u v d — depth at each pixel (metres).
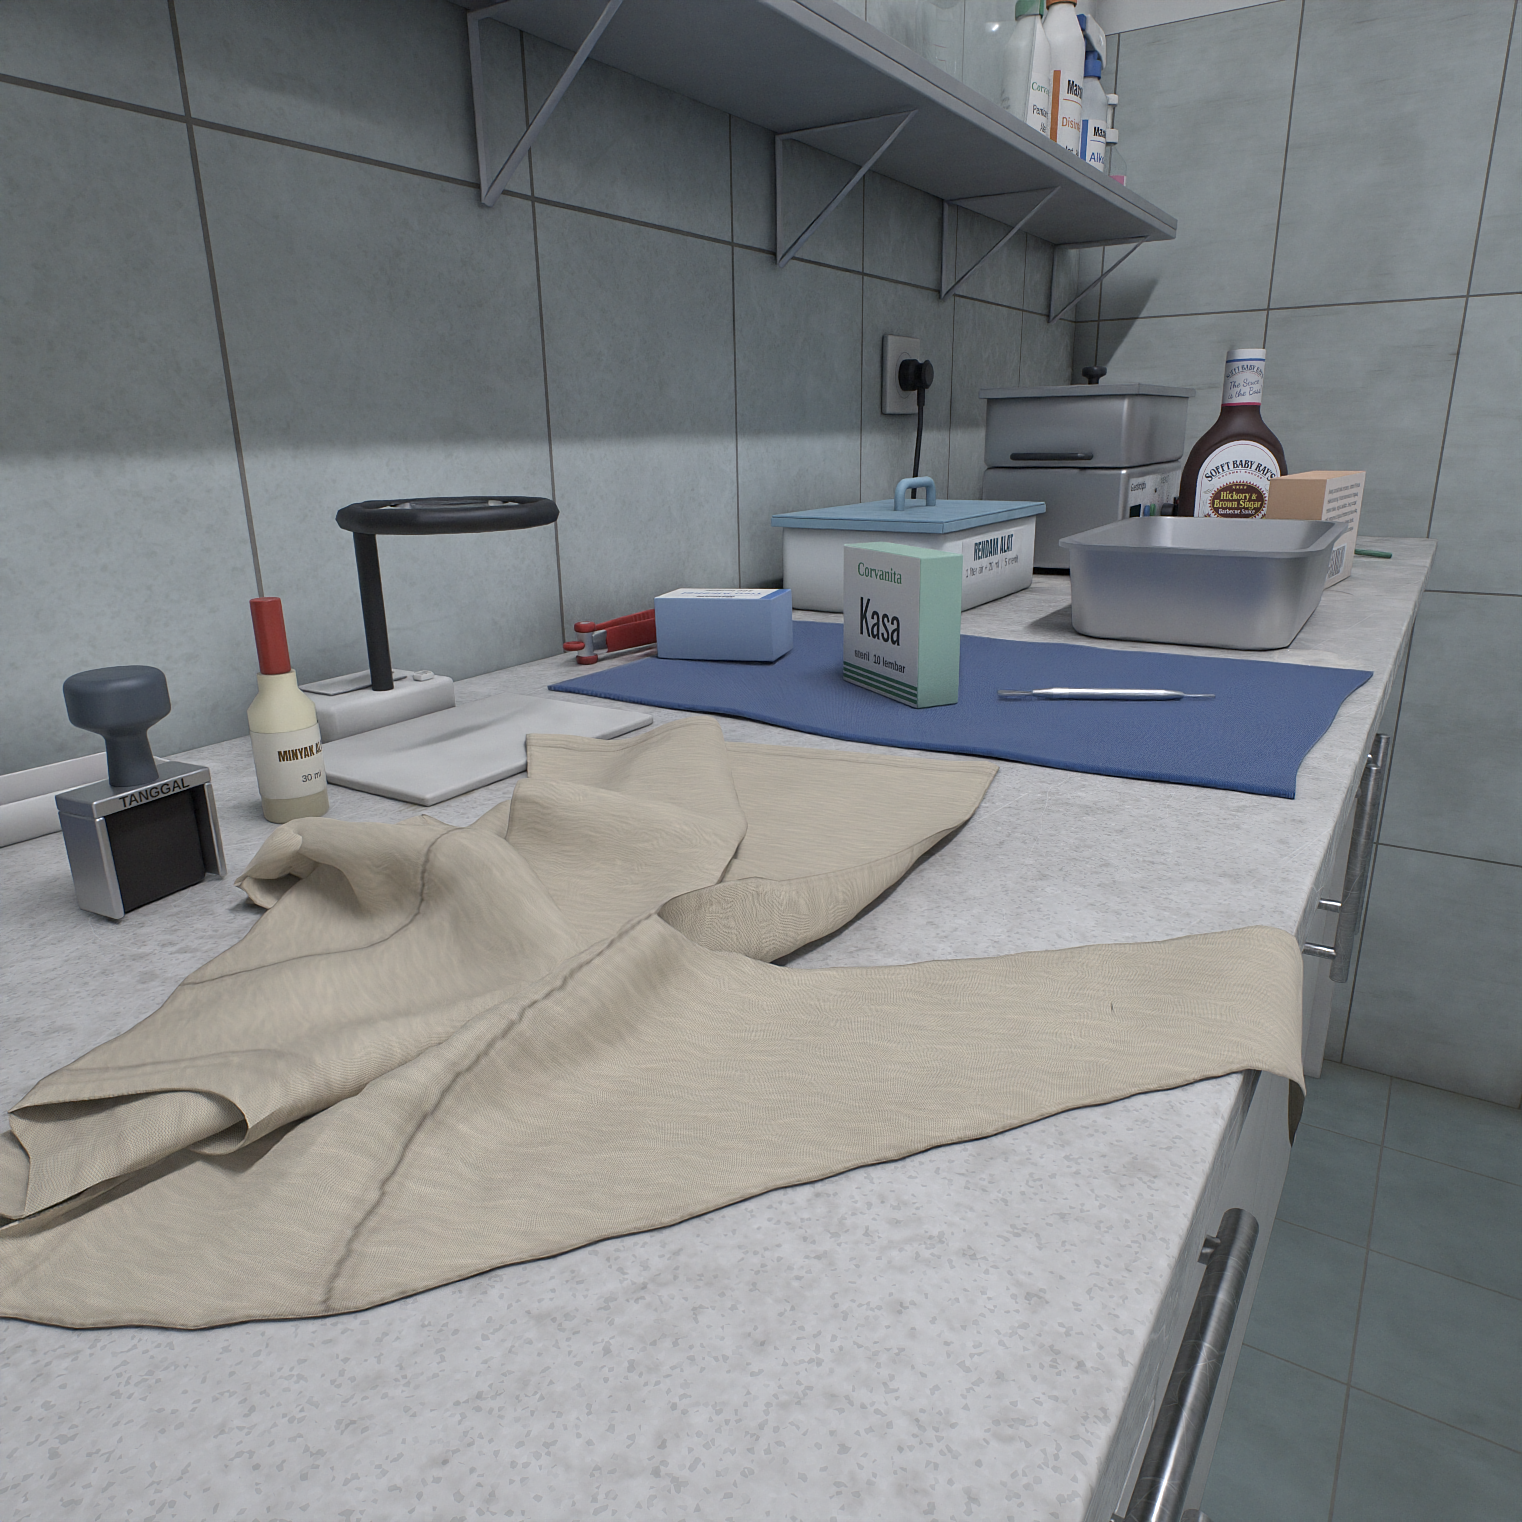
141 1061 0.280
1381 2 1.445
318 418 0.640
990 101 0.985
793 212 1.027
